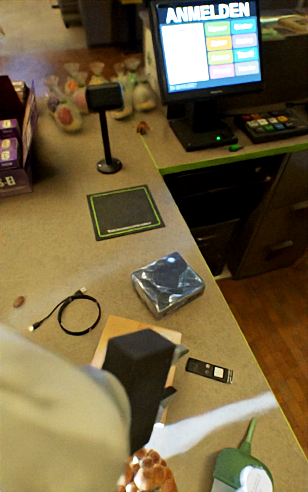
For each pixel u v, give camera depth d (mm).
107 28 4662
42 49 4825
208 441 476
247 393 522
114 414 156
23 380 127
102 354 515
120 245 753
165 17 856
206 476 446
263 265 1742
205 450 468
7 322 616
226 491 383
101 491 133
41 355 142
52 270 703
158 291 609
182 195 1100
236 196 1518
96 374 220
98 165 968
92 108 696
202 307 635
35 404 126
